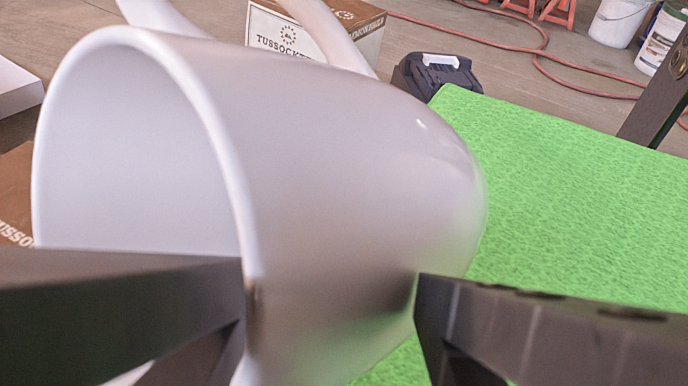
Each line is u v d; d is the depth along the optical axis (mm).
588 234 253
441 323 80
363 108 96
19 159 202
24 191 190
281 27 371
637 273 236
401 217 91
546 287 220
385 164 91
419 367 190
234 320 76
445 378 76
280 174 70
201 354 72
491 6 3210
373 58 428
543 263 231
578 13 3474
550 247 240
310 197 73
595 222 263
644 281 232
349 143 85
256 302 65
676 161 321
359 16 388
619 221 269
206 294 62
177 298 53
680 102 382
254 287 64
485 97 360
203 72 72
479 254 232
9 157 202
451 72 459
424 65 460
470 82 453
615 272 234
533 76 2471
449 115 334
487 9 3093
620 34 2989
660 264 244
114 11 2182
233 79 75
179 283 53
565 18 3322
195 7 2364
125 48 87
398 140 99
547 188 279
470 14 3009
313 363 77
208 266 61
